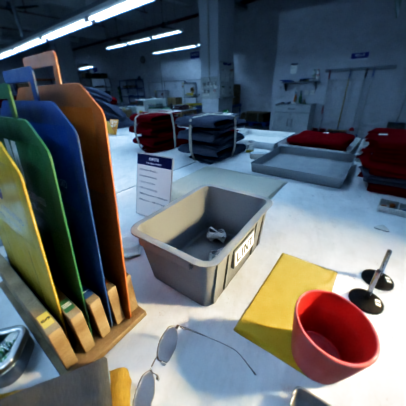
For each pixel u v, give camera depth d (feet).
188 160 4.491
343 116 15.882
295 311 1.064
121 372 1.094
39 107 1.014
